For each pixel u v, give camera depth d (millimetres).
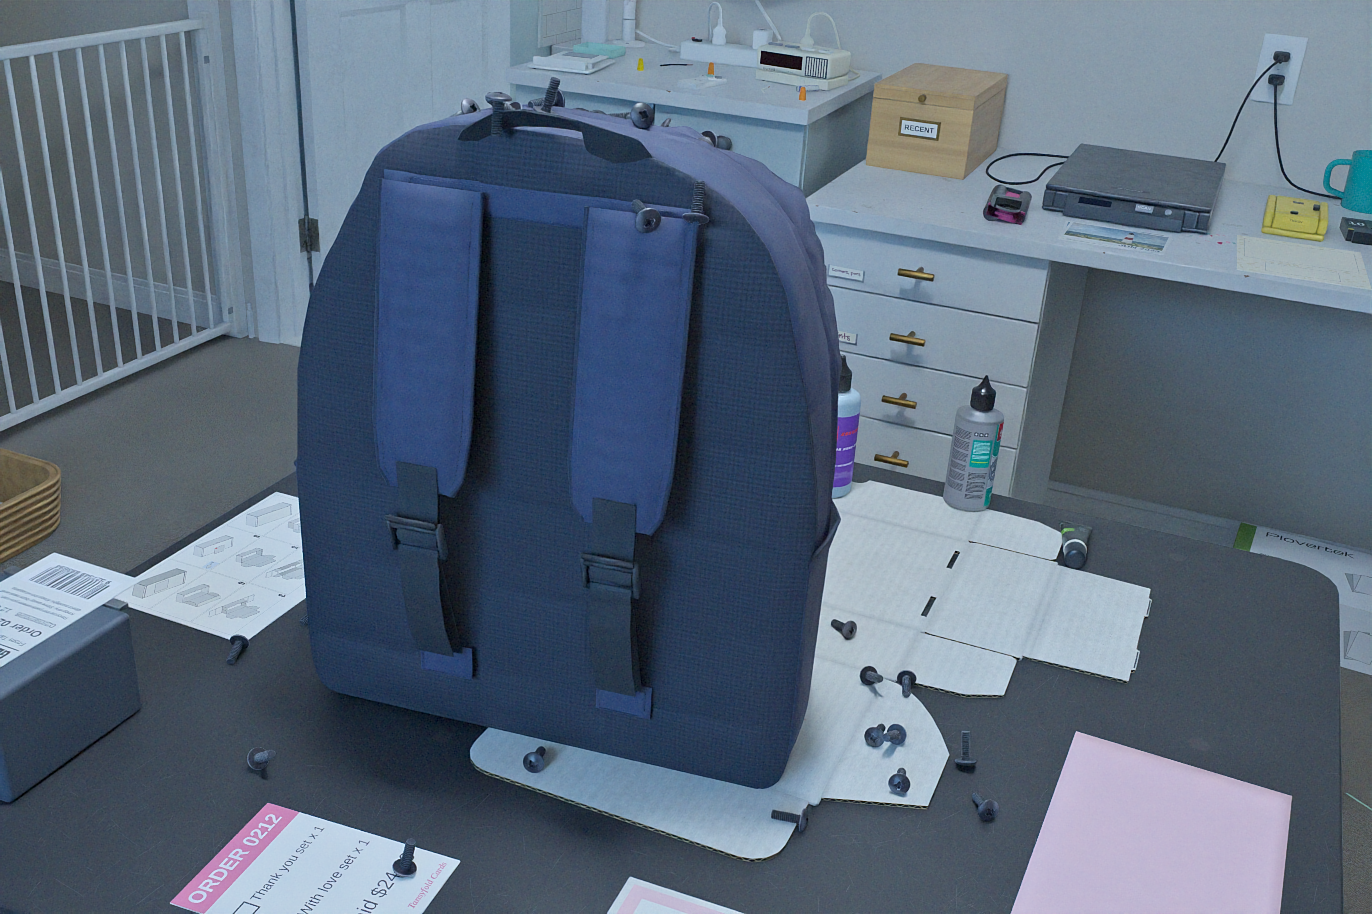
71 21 3371
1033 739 925
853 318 2195
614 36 2820
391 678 896
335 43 3352
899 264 2130
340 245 781
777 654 806
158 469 2820
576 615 833
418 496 787
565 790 845
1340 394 2520
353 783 844
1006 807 859
